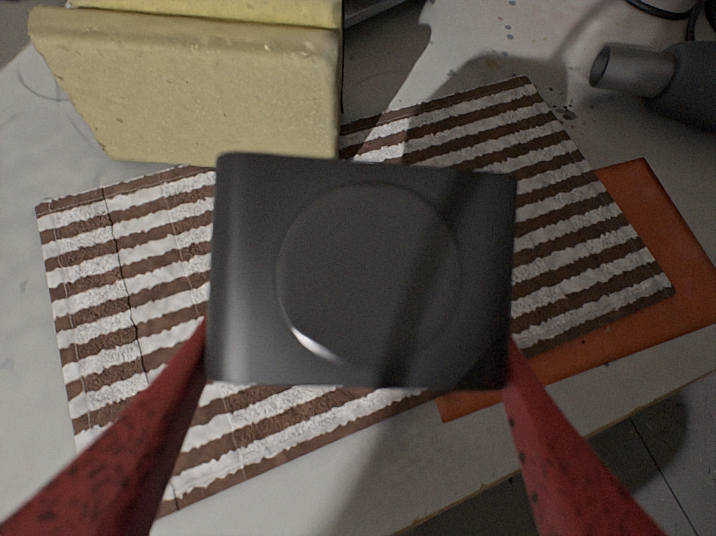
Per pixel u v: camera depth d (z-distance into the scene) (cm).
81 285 26.6
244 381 9.2
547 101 36.8
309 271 9.3
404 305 9.5
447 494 24.8
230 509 23.4
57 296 26.2
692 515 108.6
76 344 25.3
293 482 24.2
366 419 25.4
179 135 26.8
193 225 28.8
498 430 26.4
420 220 9.5
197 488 23.3
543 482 8.5
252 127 25.9
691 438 115.8
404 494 24.6
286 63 21.6
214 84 22.9
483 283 9.7
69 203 28.5
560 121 36.1
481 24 39.5
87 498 7.1
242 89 23.2
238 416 24.8
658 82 33.6
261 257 9.2
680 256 32.4
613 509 7.7
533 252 30.8
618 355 29.0
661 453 113.5
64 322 25.7
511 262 10.1
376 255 9.4
